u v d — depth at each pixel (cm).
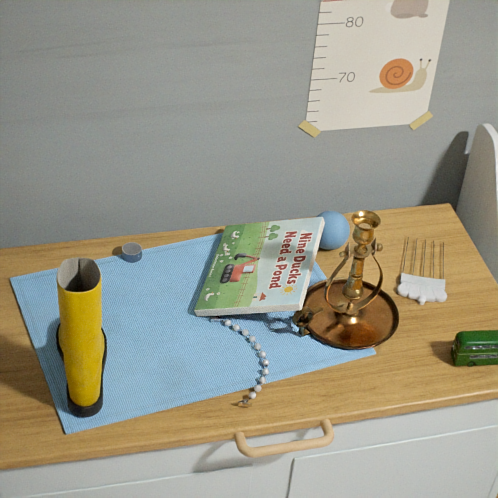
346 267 167.6
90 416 140.2
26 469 139.0
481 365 153.6
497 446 161.9
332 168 180.4
